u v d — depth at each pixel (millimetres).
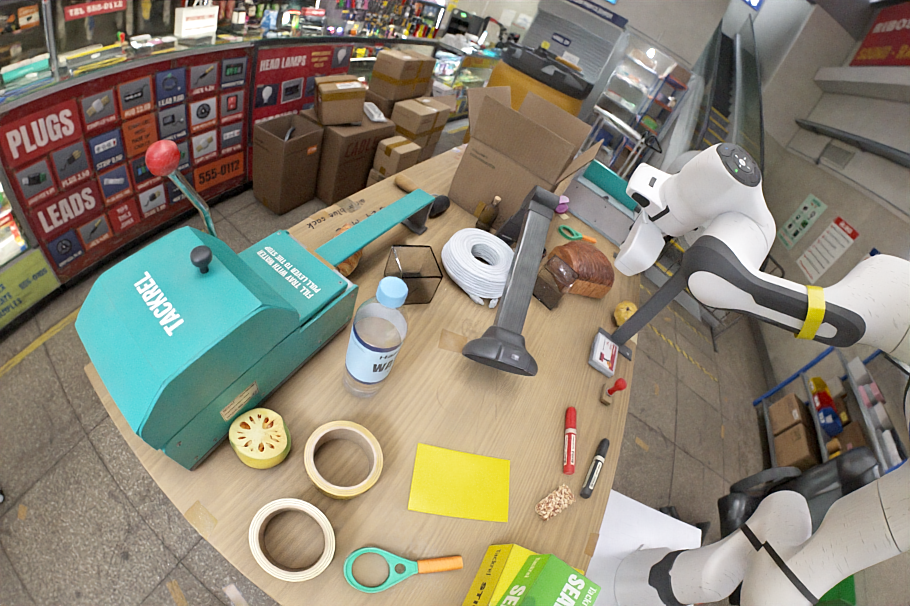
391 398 495
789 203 3590
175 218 1498
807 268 2768
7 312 683
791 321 263
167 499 769
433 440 472
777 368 2642
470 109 759
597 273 793
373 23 1882
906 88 1169
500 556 339
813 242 2796
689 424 1853
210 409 291
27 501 453
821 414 1499
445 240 795
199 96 1180
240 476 339
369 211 772
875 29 1653
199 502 294
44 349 799
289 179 1716
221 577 684
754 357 2921
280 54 1431
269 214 1821
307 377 468
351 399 472
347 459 411
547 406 580
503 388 576
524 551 332
